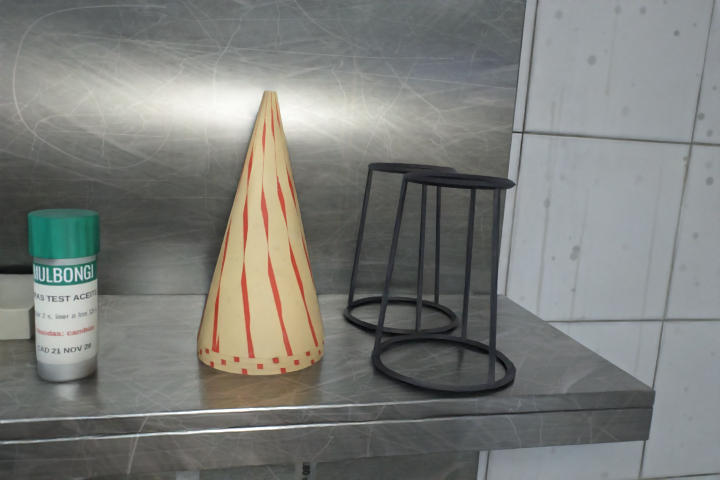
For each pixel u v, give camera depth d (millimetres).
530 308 630
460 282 604
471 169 584
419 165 526
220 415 329
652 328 670
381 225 574
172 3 498
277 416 337
